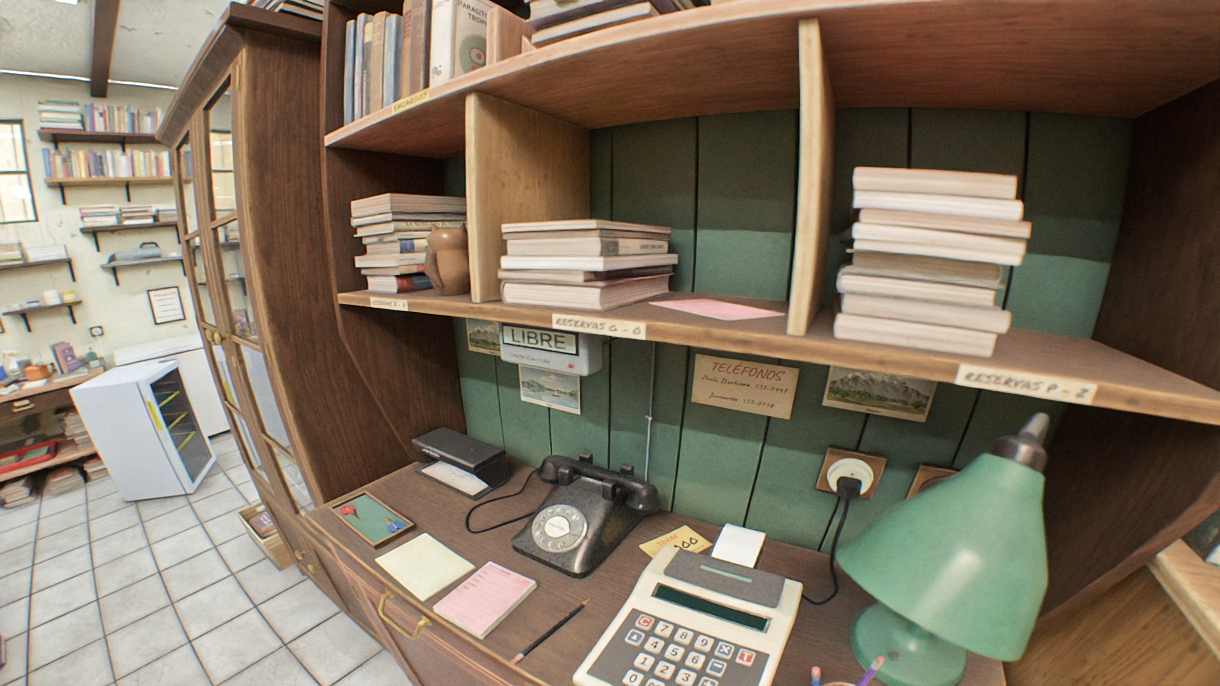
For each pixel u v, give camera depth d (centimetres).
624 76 38.7
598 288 43.1
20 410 145.8
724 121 51.1
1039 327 38.5
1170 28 13.2
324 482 77.6
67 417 172.7
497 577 57.2
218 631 109.0
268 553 141.3
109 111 175.8
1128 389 19.1
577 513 63.6
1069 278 35.1
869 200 28.0
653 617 46.7
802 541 64.1
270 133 55.3
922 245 26.6
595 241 42.5
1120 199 29.4
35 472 180.9
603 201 64.7
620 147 60.1
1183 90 18.5
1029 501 19.8
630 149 59.4
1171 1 11.3
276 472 95.6
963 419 46.3
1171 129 21.1
